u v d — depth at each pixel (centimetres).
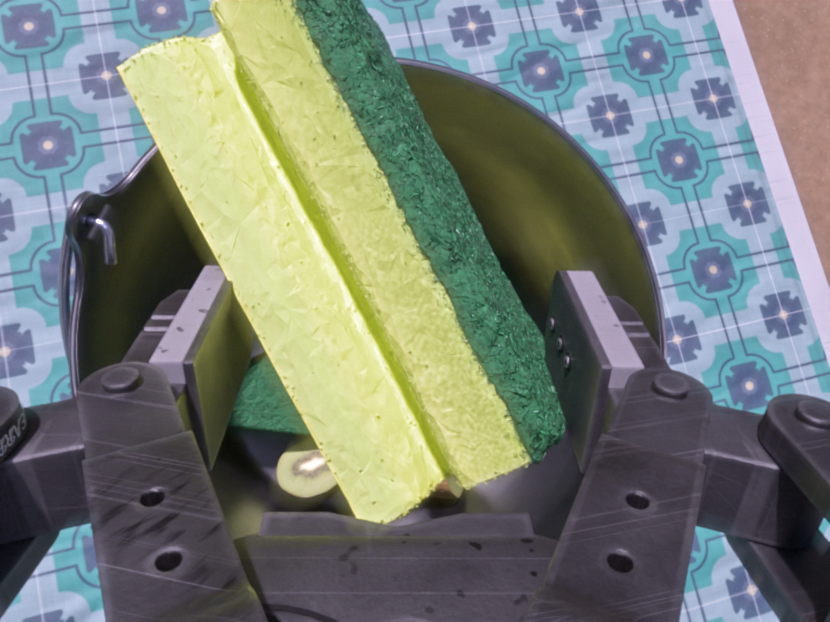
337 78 11.6
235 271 12.6
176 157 12.6
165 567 6.5
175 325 11.2
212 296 12.1
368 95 11.7
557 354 13.4
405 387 13.6
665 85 69.3
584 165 41.6
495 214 51.4
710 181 68.0
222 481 48.2
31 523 9.5
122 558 6.4
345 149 11.9
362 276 12.2
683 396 9.6
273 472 56.5
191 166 12.5
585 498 7.2
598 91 68.1
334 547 7.3
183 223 44.5
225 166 12.6
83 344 36.2
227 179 12.6
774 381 64.9
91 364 36.9
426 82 41.9
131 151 60.3
